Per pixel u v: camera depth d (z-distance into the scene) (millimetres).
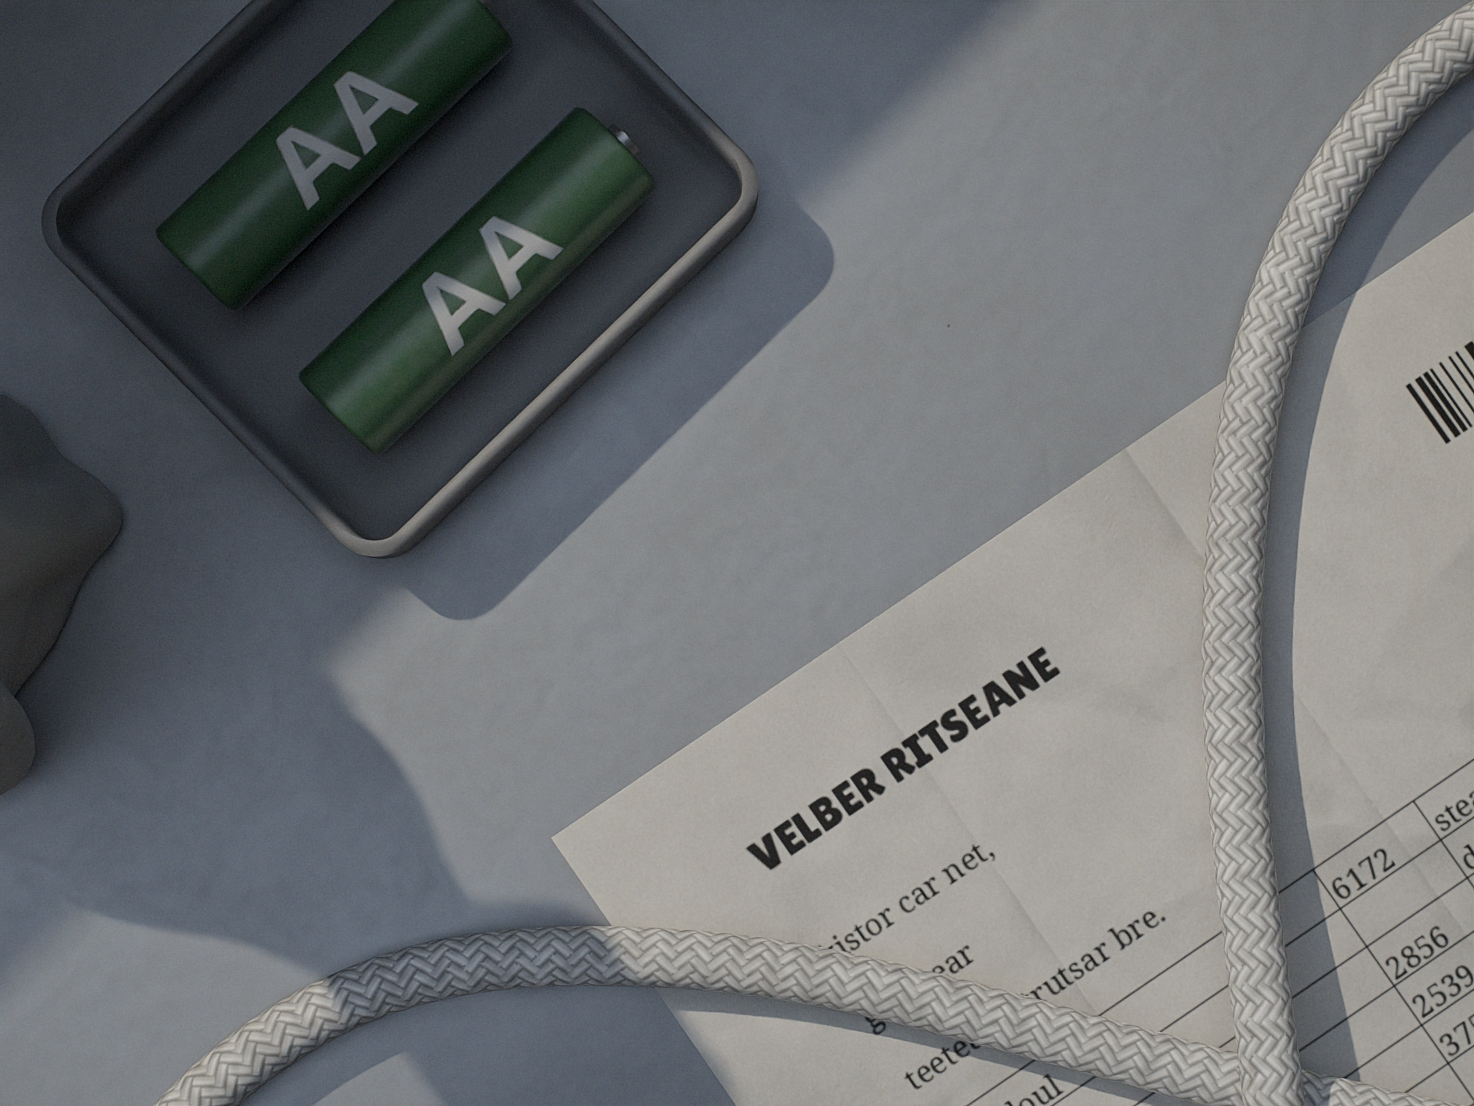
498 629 384
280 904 383
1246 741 376
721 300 386
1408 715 384
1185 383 386
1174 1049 376
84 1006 383
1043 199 387
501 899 383
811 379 386
